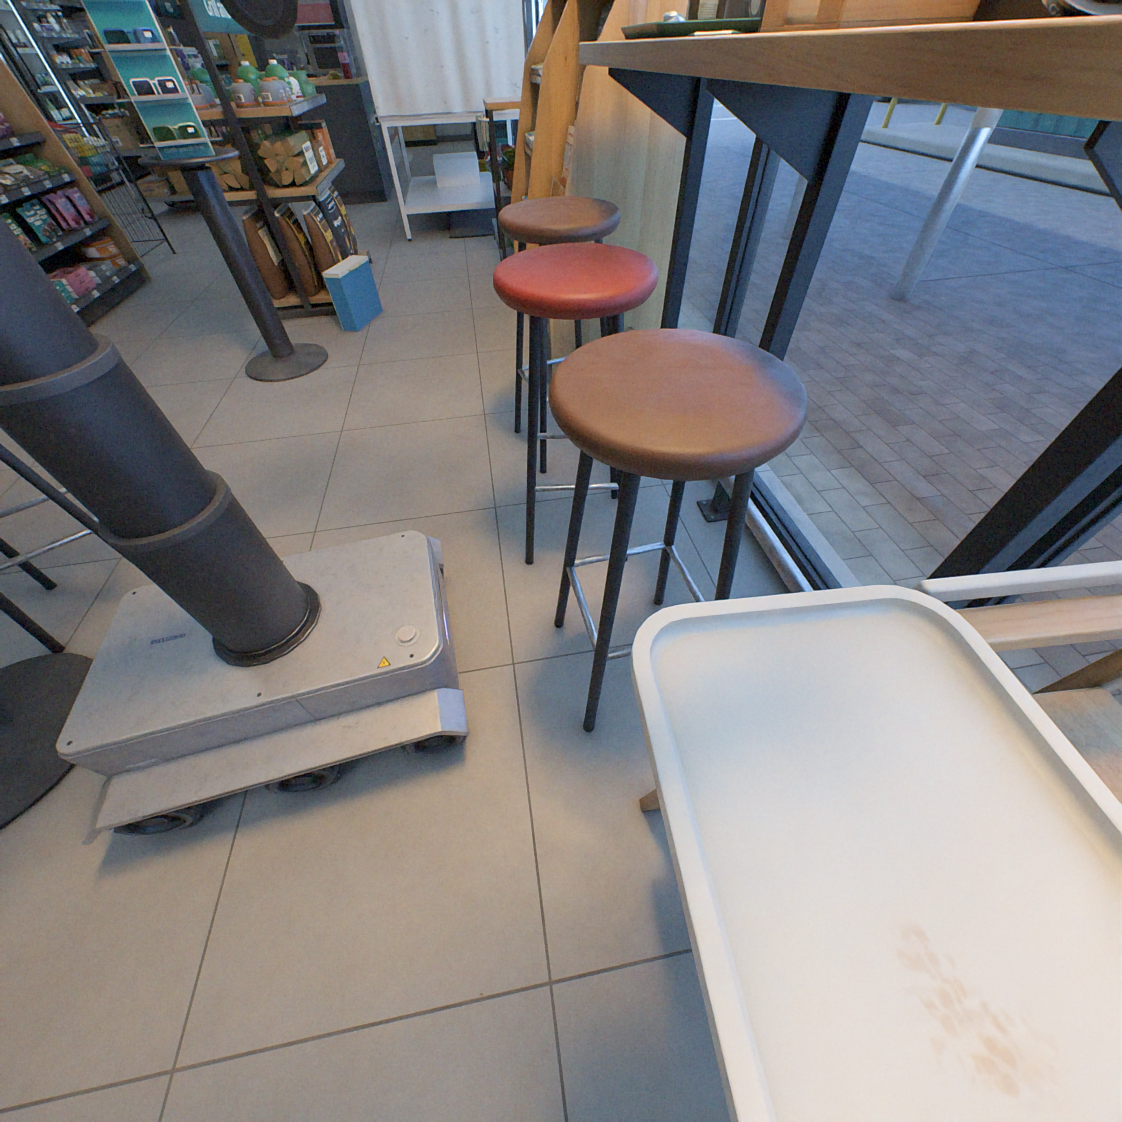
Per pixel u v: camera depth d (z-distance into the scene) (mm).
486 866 880
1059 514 597
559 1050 717
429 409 2006
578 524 908
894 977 210
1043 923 221
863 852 242
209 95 2189
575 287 841
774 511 1363
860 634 329
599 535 1463
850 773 268
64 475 567
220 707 818
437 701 928
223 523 710
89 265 2872
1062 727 482
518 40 3057
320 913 839
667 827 248
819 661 316
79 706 827
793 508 1521
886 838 246
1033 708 276
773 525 1347
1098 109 260
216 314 2824
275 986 775
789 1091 188
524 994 760
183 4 1854
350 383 2184
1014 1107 184
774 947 218
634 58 883
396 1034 733
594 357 650
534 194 2209
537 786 973
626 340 685
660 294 1835
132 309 2922
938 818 251
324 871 882
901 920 223
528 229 1166
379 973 782
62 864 903
